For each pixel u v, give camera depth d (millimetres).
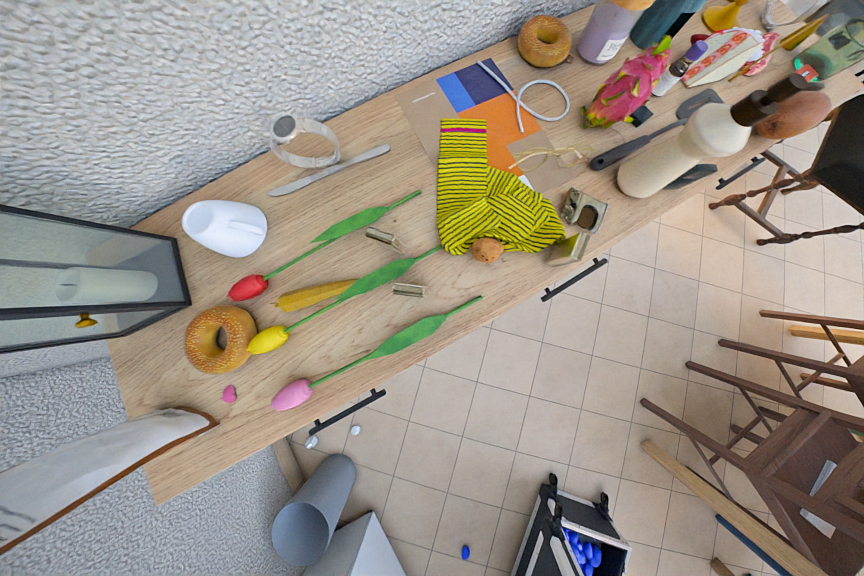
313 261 311
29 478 162
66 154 220
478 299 296
